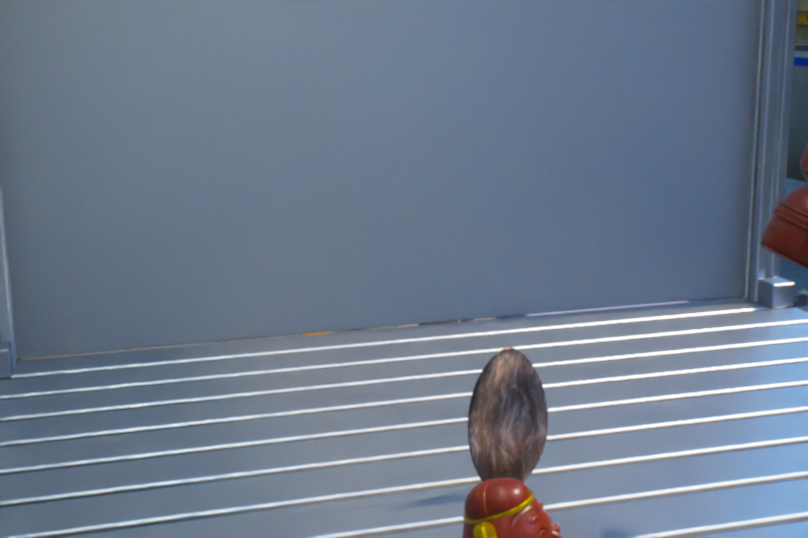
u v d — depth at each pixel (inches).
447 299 46.81
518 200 46.75
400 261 45.91
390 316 46.29
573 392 38.06
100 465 32.42
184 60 42.01
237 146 43.19
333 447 33.50
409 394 38.07
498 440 29.90
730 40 47.81
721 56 47.86
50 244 42.09
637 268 48.89
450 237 46.28
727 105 48.41
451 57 44.72
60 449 33.67
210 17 41.94
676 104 47.76
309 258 44.86
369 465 32.13
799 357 41.60
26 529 28.46
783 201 24.60
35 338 42.66
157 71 41.83
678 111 47.85
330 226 44.82
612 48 46.46
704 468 31.65
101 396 38.31
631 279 48.92
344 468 31.94
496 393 29.52
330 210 44.69
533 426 30.20
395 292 46.14
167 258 43.36
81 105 41.37
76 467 32.31
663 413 35.99
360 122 44.28
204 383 39.50
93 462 32.83
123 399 37.98
